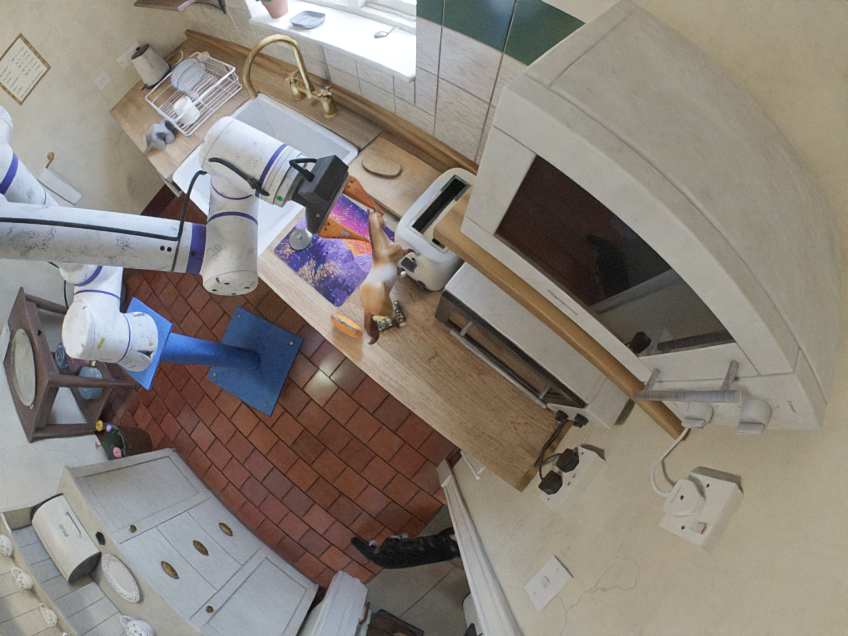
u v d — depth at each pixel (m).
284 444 1.637
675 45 0.228
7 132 0.185
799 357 0.158
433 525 1.557
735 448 0.290
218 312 1.779
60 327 1.484
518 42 0.469
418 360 0.839
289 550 1.503
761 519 0.179
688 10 0.212
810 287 0.169
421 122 0.888
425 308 0.866
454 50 0.577
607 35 0.218
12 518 0.404
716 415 0.300
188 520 1.185
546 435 0.800
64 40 0.528
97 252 0.331
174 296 1.796
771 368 0.178
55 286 1.320
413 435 1.660
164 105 1.047
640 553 0.318
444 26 0.531
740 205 0.181
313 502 1.574
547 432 0.802
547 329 0.594
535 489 0.729
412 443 1.651
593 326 0.389
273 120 1.150
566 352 0.586
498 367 0.596
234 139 0.410
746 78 0.223
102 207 1.421
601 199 0.220
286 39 0.693
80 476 0.799
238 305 1.789
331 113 0.980
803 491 0.144
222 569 1.068
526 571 0.499
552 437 0.794
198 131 0.999
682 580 0.221
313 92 0.937
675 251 0.199
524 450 0.793
